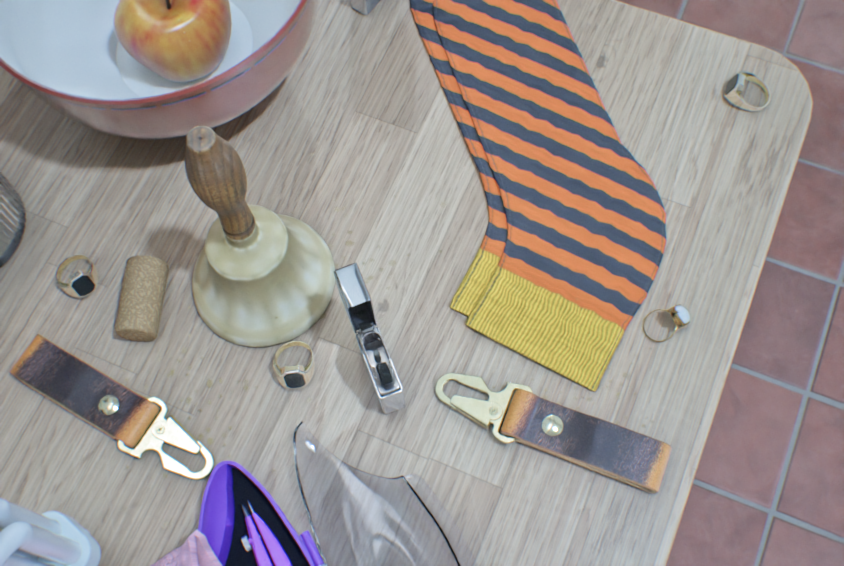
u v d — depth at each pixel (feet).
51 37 1.989
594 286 1.836
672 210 1.906
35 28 1.968
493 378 1.794
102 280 1.903
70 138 2.029
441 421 1.768
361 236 1.914
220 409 1.795
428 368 1.807
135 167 1.996
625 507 1.696
